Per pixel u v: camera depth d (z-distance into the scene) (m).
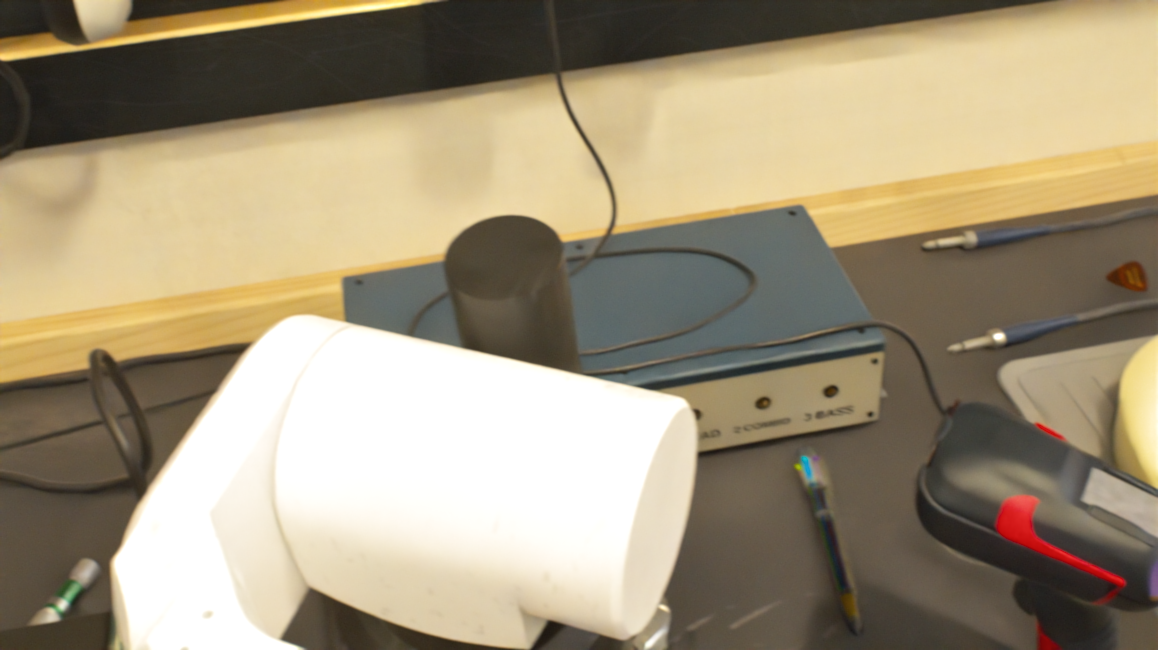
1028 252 1.047
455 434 0.360
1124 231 1.061
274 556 0.384
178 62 0.896
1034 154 1.093
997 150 1.084
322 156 0.977
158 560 0.339
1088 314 0.970
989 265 1.037
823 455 0.889
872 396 0.885
